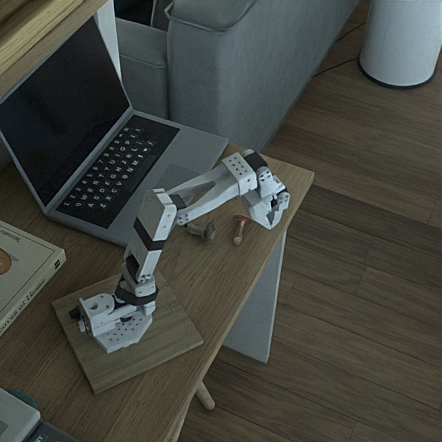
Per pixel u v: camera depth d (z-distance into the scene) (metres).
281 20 2.055
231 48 1.760
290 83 2.405
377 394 1.876
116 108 1.412
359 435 1.798
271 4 1.920
